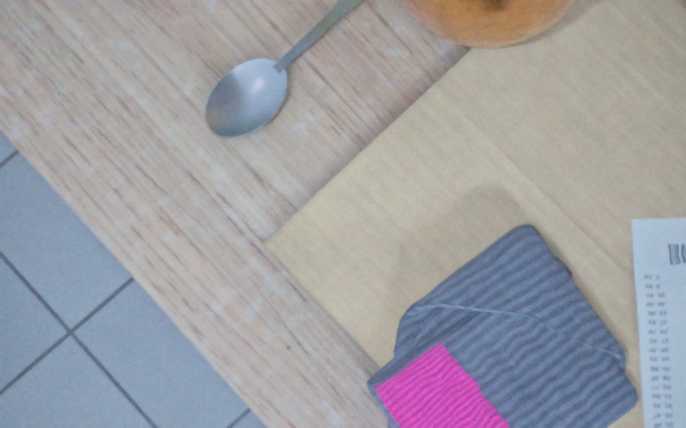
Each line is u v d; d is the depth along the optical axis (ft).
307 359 1.785
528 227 1.751
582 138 1.812
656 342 1.763
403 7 1.854
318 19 1.852
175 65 1.842
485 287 1.714
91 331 4.604
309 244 1.792
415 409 1.708
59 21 1.851
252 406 1.778
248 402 1.779
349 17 1.852
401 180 1.804
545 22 1.656
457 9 1.591
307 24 1.851
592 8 1.838
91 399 4.571
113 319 4.609
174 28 1.850
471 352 1.719
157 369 4.585
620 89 1.822
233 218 1.812
